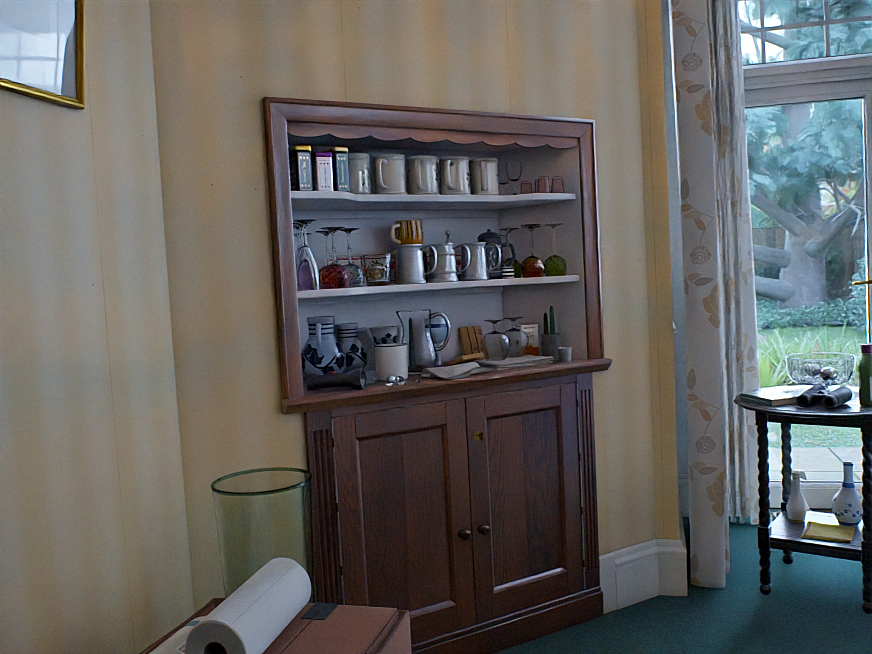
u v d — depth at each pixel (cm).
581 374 245.6
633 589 259.9
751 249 323.5
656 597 264.3
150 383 176.4
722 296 323.5
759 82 333.3
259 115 193.9
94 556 156.4
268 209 195.9
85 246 157.2
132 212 172.1
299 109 197.4
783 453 283.1
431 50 217.7
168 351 183.5
